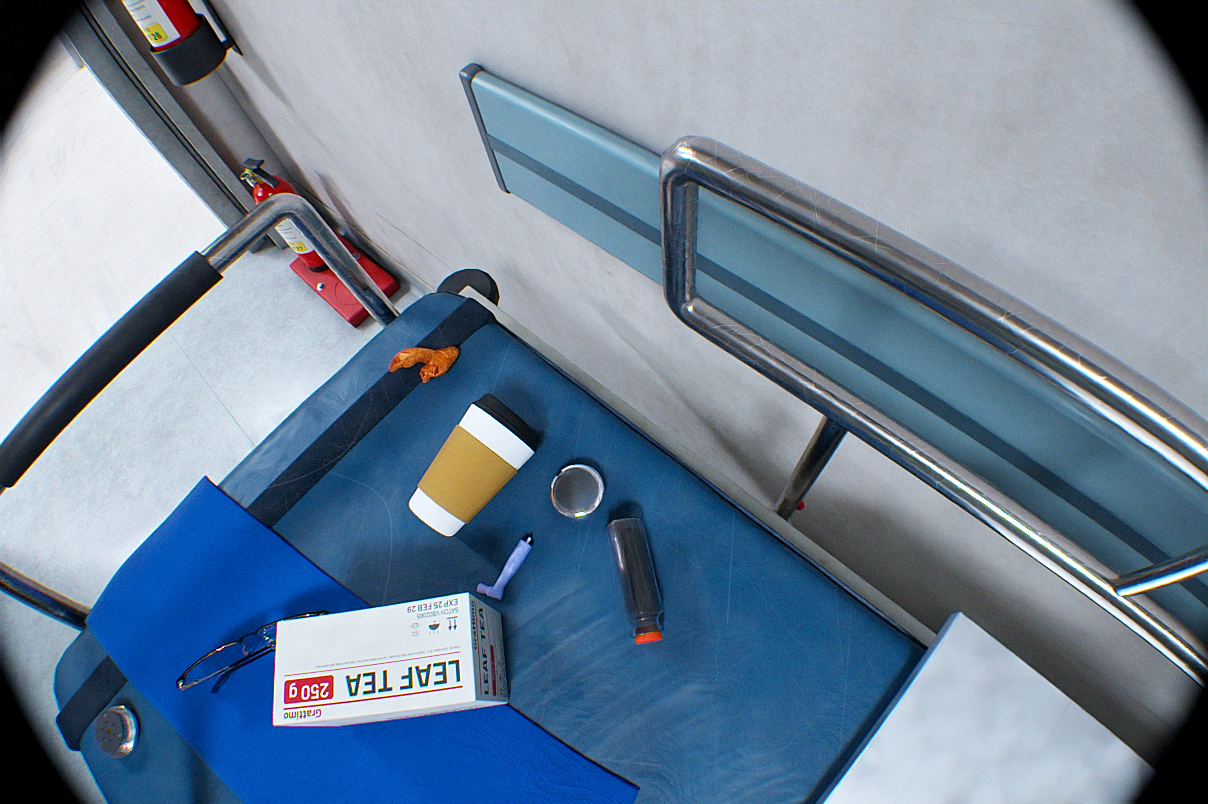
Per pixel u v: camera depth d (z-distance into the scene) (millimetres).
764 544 442
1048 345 204
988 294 214
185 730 416
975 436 403
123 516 1396
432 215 1000
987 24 226
